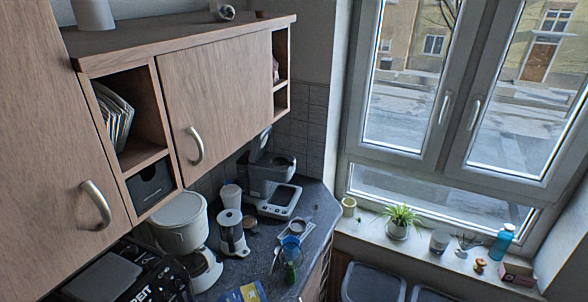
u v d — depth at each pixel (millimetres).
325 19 1237
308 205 1456
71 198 513
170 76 642
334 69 1355
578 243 1213
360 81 1508
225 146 885
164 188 718
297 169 1673
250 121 979
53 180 480
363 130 1653
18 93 413
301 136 1557
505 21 1153
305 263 1160
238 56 839
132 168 615
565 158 1277
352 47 1470
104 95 580
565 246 1298
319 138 1513
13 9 388
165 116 659
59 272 524
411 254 1588
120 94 673
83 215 539
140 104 659
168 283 715
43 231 485
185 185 767
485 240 1639
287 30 1069
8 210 435
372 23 1360
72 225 525
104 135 543
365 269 1655
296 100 1469
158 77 621
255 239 1262
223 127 854
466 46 1245
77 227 534
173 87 656
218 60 768
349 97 1597
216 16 835
